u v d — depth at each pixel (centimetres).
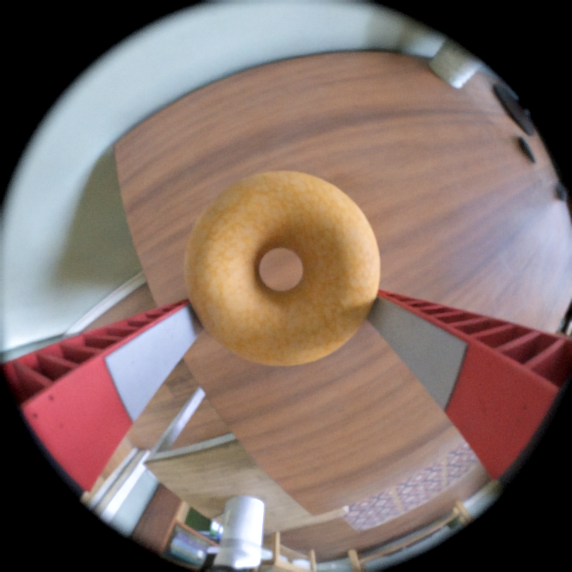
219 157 20.2
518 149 20.2
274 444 22.3
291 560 106.7
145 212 20.4
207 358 21.5
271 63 20.9
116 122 17.8
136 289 100.2
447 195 20.8
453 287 21.5
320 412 22.1
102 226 38.8
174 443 106.3
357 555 120.1
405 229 21.0
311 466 22.6
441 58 15.3
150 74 13.8
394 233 21.0
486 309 21.8
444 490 116.8
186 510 90.0
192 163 20.2
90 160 20.4
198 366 21.5
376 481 23.2
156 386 6.1
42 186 15.6
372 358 21.8
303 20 12.8
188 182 20.3
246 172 20.4
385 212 20.9
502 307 21.8
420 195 20.8
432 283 21.4
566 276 22.1
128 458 91.8
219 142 20.1
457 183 20.7
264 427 22.1
